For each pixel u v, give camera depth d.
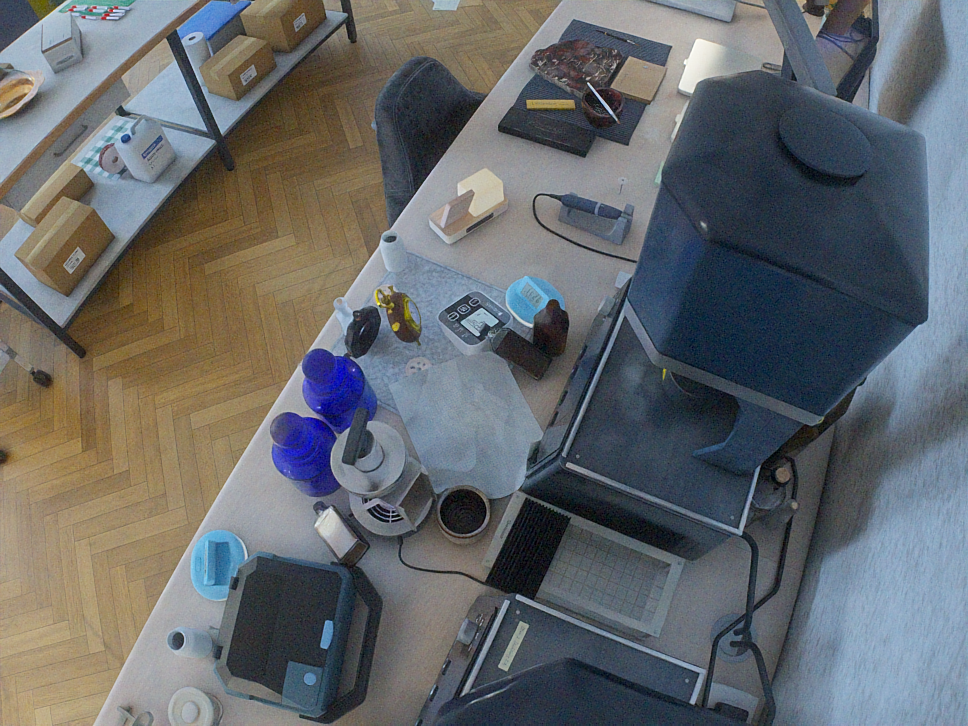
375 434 0.813
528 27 3.236
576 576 0.945
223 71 2.543
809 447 1.042
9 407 2.140
